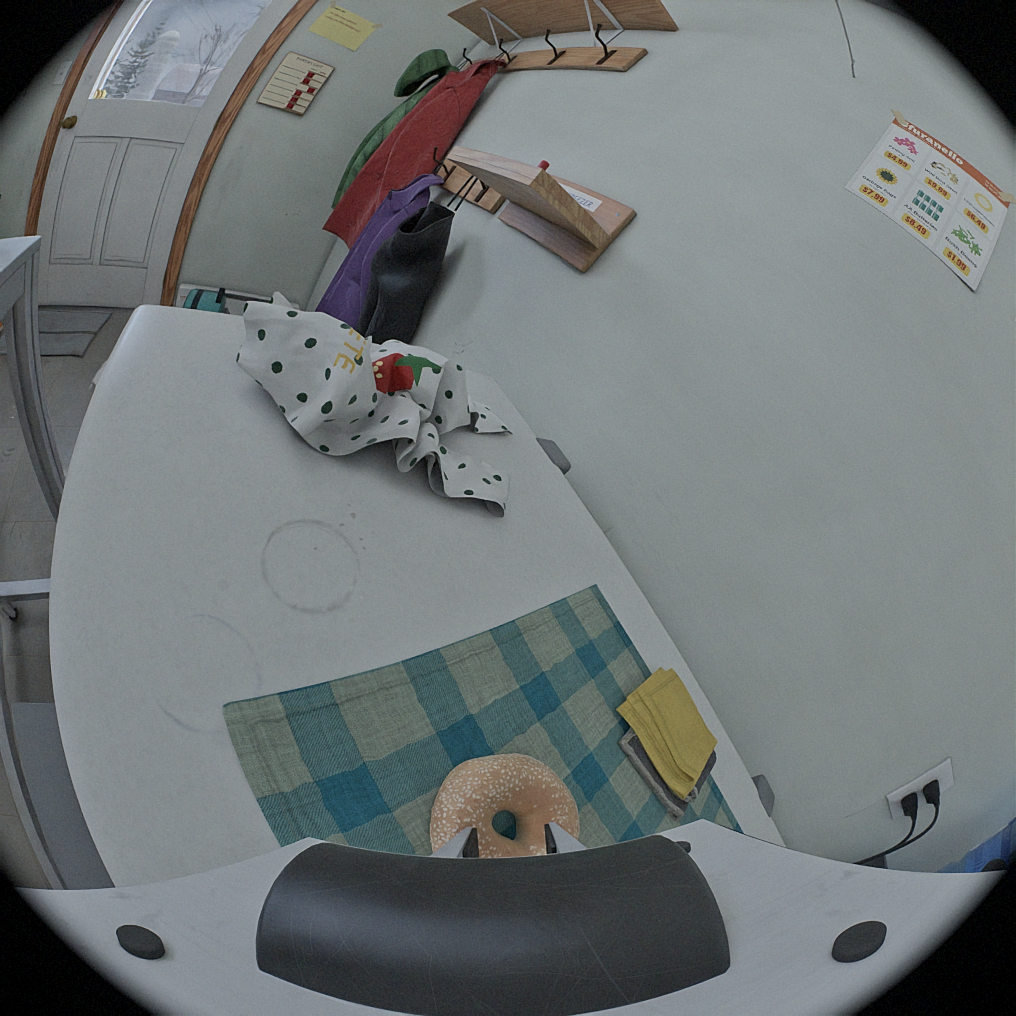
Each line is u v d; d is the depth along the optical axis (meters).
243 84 0.494
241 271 1.267
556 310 0.580
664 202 0.423
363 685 0.157
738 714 0.374
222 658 0.120
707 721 0.302
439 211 0.664
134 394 0.153
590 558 0.372
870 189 0.188
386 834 0.108
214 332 0.236
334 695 0.144
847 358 0.285
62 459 0.537
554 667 0.241
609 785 0.190
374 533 0.228
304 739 0.120
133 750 0.064
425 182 0.730
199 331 0.224
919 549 0.225
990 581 0.135
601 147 0.481
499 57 0.633
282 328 0.196
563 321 0.571
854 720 0.254
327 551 0.197
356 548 0.211
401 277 0.742
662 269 0.445
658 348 0.464
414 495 0.275
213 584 0.138
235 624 0.135
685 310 0.430
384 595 0.202
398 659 0.180
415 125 0.707
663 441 0.467
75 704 0.054
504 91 0.647
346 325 0.220
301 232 1.293
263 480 0.195
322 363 0.213
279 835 0.082
